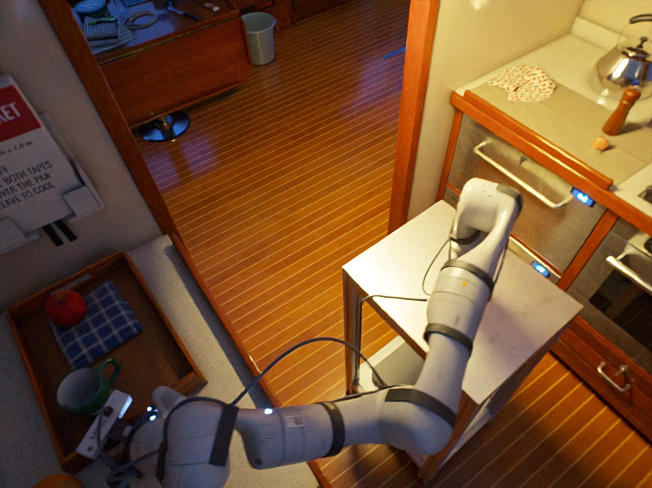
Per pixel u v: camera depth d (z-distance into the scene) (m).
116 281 1.099
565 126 1.391
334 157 2.684
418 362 1.628
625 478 1.602
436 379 0.654
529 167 1.451
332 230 2.343
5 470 0.857
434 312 0.722
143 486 0.830
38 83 0.801
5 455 0.874
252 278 2.180
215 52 2.366
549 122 1.405
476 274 0.741
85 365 0.960
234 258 2.258
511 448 1.674
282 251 2.273
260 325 2.024
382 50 3.382
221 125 2.914
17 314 1.019
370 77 3.174
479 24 1.385
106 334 0.992
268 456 0.540
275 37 3.224
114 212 1.064
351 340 1.408
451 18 1.297
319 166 2.642
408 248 1.167
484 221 0.834
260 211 2.444
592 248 1.398
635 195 1.209
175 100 2.411
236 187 2.564
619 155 1.303
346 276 1.155
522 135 1.361
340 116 2.921
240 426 0.541
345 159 2.669
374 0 3.869
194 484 0.491
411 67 1.380
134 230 1.132
